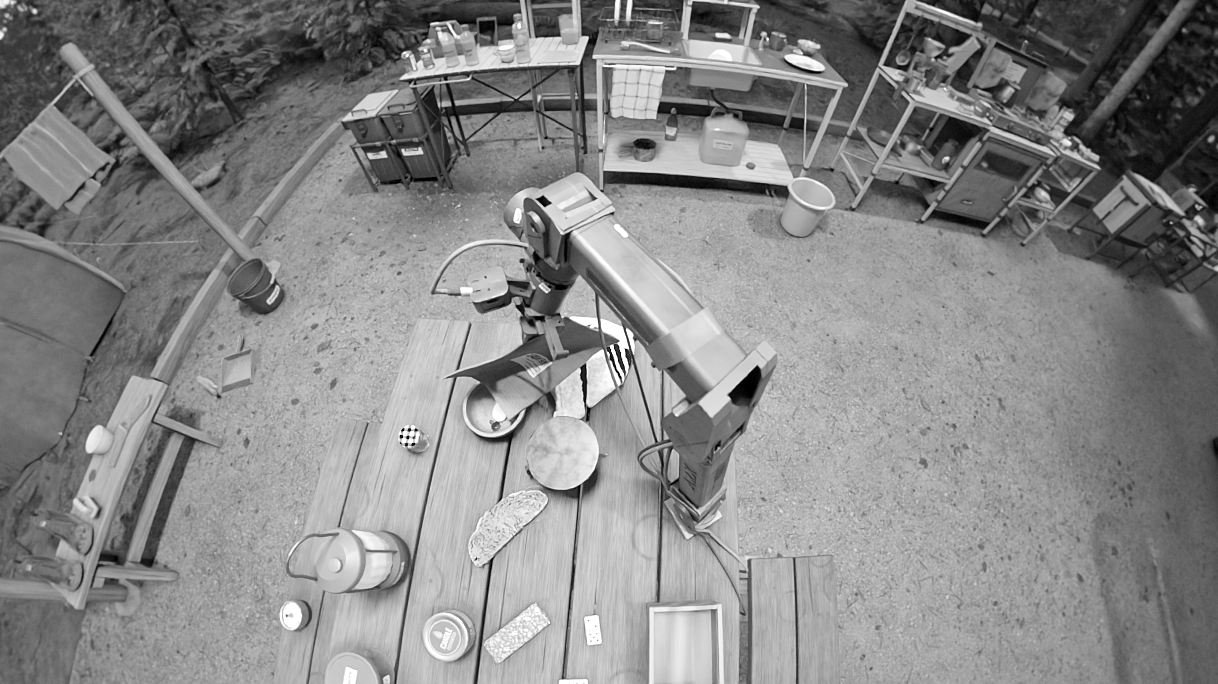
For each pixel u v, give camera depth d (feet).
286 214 7.612
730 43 5.412
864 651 3.256
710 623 1.749
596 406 2.454
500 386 2.380
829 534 4.036
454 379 2.591
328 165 8.612
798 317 5.728
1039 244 6.966
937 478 4.261
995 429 4.546
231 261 6.538
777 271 6.235
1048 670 2.605
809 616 2.486
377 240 6.863
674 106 8.976
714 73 5.098
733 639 1.707
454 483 2.193
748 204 7.175
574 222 1.050
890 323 5.649
